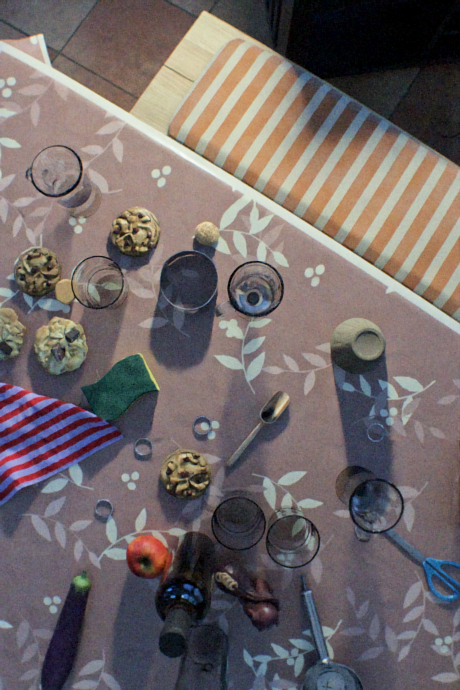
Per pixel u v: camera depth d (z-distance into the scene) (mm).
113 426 920
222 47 1243
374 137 1210
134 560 870
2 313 925
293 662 922
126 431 936
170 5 1729
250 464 934
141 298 943
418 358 937
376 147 1210
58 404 921
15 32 1727
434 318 935
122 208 948
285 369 939
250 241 943
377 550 929
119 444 935
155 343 941
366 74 1721
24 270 932
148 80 1720
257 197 941
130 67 1722
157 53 1724
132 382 913
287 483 933
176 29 1726
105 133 948
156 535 930
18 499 932
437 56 1619
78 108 949
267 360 940
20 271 929
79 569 928
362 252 1217
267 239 942
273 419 928
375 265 1221
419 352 937
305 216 1220
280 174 1213
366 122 1213
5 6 1730
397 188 1206
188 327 942
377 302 938
